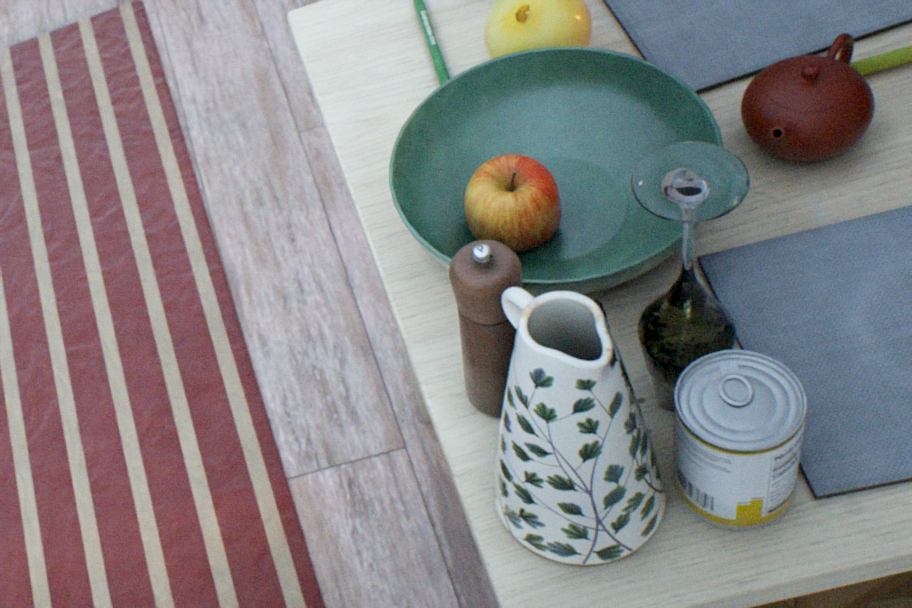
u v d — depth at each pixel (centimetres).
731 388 88.3
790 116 105.3
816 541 90.9
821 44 114.4
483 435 103.9
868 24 114.0
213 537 188.2
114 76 253.7
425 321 111.9
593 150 115.3
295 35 137.9
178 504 193.3
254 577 182.5
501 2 120.4
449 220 114.8
